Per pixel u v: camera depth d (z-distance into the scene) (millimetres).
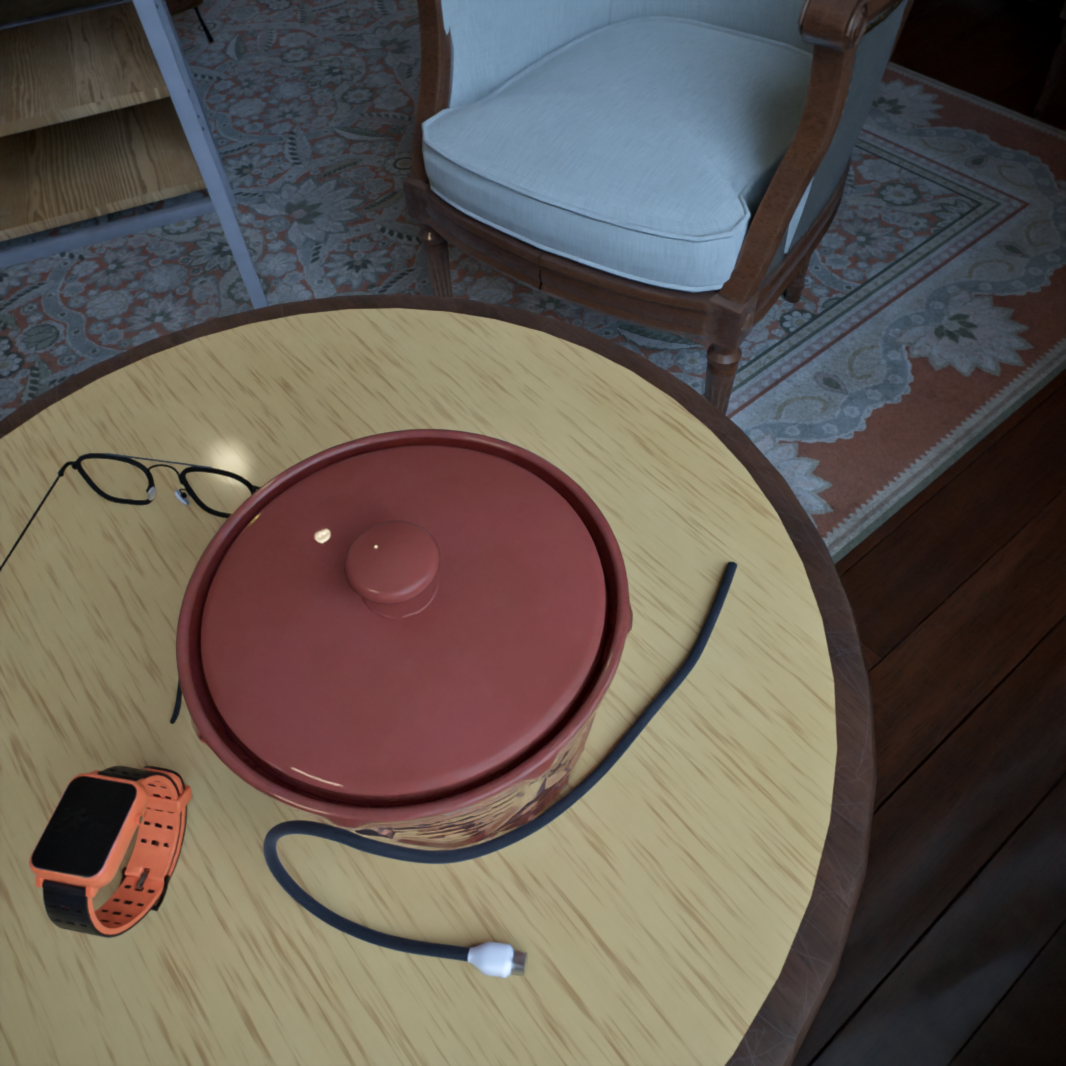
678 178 1045
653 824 429
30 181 1813
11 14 1878
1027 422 1356
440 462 422
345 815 324
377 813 324
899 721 1076
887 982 907
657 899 408
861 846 419
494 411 599
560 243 1106
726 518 536
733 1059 370
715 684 471
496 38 1229
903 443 1337
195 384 629
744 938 397
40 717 479
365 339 649
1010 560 1207
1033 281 1545
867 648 1138
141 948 406
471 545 386
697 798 435
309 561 386
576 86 1176
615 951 396
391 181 1853
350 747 337
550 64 1252
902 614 1166
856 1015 890
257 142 1980
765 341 1491
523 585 374
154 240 1772
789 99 1160
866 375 1429
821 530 1248
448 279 1398
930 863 975
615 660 357
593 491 554
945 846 985
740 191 1061
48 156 1869
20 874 429
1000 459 1315
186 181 1779
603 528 397
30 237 1803
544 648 358
